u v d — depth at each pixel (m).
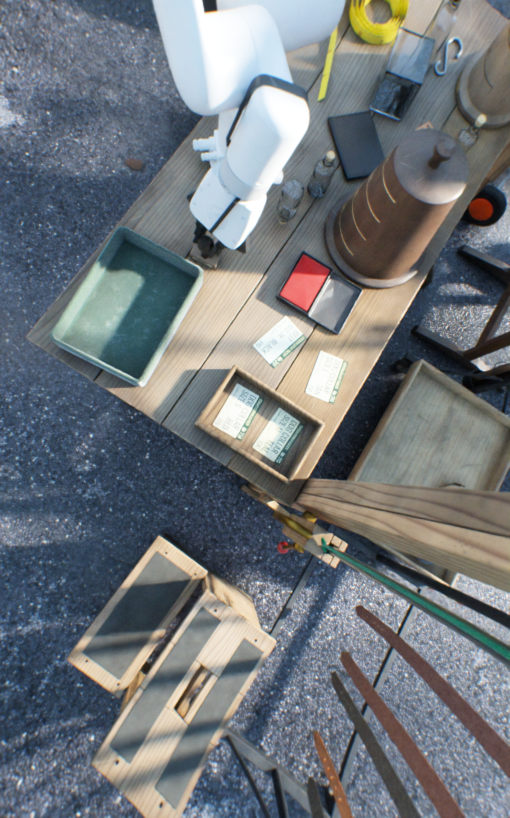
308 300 0.826
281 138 0.516
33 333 0.749
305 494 0.746
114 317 0.771
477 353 1.615
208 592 1.050
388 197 0.693
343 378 0.828
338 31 0.942
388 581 0.408
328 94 0.919
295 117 0.510
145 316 0.780
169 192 0.829
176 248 0.814
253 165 0.558
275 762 1.320
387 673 1.394
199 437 0.767
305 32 0.612
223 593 1.233
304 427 0.794
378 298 0.866
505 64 0.895
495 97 0.928
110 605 1.210
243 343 0.807
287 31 0.598
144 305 0.783
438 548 0.324
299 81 0.912
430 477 1.504
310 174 0.884
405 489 0.423
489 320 1.673
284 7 0.579
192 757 0.993
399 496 0.426
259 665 1.042
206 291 0.811
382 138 0.925
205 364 0.789
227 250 0.830
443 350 1.718
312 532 0.627
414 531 0.364
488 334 1.608
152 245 0.765
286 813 1.182
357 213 0.769
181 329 0.792
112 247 0.764
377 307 0.862
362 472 1.467
